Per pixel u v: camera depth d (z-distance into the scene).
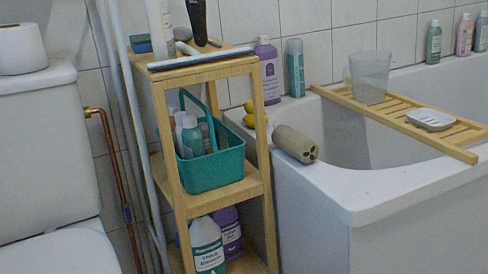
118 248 1.403
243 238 1.485
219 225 1.315
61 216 1.112
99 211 1.163
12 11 1.081
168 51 1.002
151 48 1.131
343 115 1.605
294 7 1.461
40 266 0.919
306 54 1.539
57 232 1.030
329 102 1.555
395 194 0.931
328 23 1.547
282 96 1.535
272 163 1.160
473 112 1.973
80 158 1.088
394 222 0.965
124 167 1.334
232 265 1.366
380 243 0.963
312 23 1.514
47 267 0.915
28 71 1.002
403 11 1.704
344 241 0.935
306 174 1.027
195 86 1.369
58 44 1.150
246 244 1.455
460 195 1.060
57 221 1.111
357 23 1.610
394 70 1.751
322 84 1.613
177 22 1.284
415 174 1.003
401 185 0.963
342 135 1.626
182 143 1.155
